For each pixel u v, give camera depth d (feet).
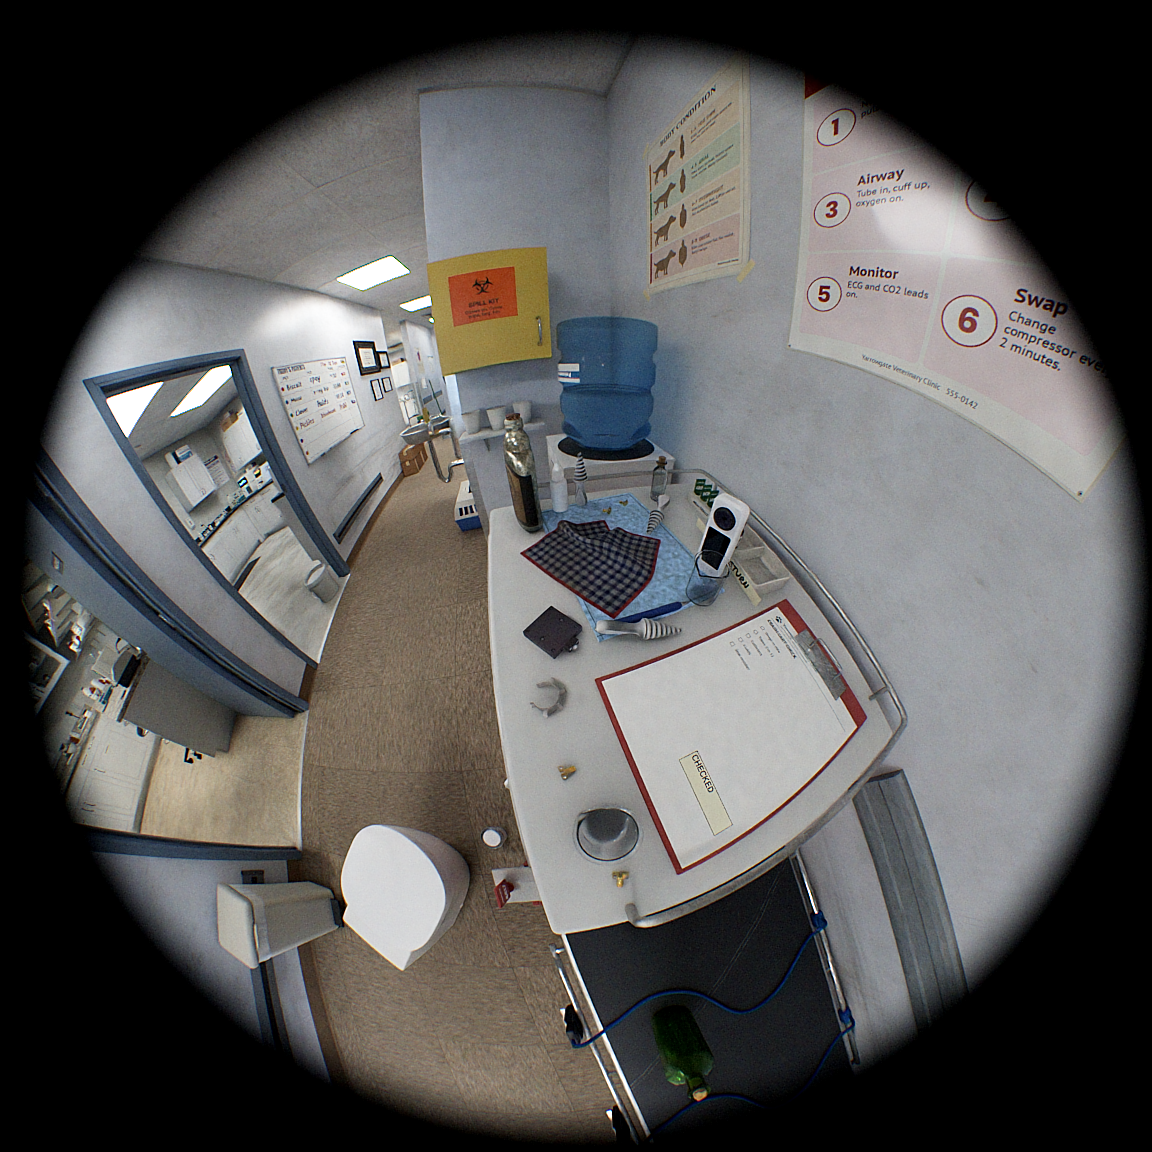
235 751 1.873
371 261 1.967
